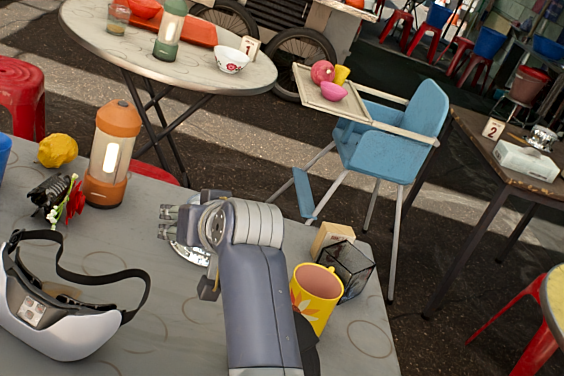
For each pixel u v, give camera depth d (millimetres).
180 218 692
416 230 3061
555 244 3576
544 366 2385
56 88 2993
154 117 3112
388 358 944
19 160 1054
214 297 676
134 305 843
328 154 3541
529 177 2093
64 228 936
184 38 2006
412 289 2539
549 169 2094
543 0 7248
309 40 3920
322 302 855
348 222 2865
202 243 661
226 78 1853
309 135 3705
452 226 3269
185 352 800
